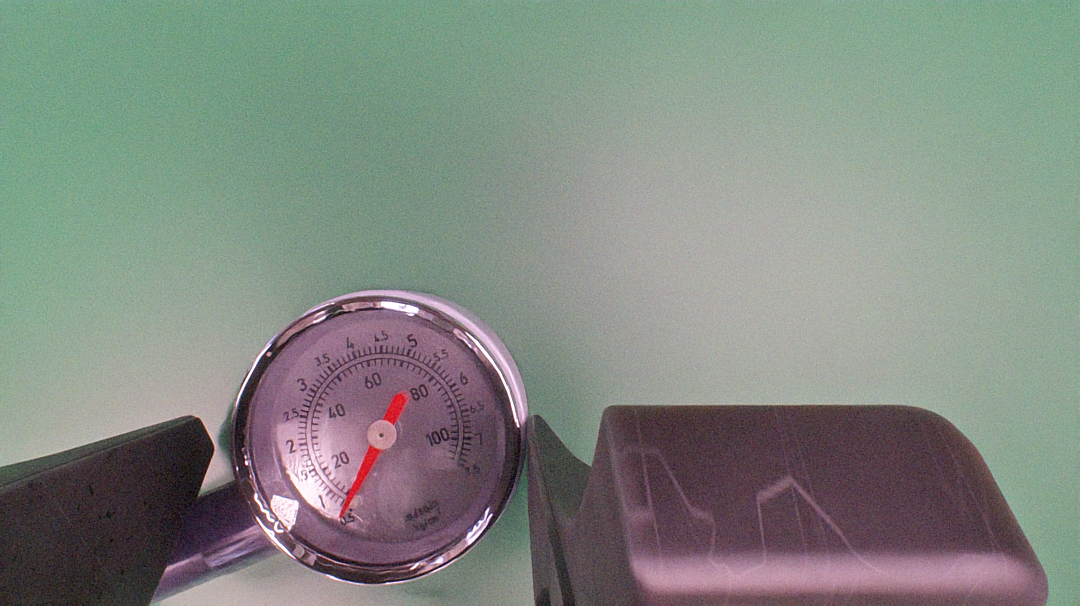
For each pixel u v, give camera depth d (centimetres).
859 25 15.7
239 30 15.7
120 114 15.8
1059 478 15.8
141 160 15.8
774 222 15.8
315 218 15.8
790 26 15.7
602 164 15.8
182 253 15.8
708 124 15.7
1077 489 15.8
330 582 16.0
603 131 15.7
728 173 15.7
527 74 15.7
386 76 15.7
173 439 13.7
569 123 15.7
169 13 15.7
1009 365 15.8
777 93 15.7
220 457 15.9
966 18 15.7
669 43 15.7
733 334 15.8
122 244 15.8
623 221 15.8
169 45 15.8
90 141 15.8
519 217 15.8
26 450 15.9
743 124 15.7
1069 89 15.7
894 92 15.7
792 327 15.8
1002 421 15.8
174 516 13.8
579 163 15.8
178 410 15.9
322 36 15.7
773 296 15.8
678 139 15.7
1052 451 15.8
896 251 15.8
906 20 15.7
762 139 15.7
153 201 15.8
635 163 15.7
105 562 11.7
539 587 10.6
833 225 15.8
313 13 15.7
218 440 15.9
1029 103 15.7
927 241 15.7
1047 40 15.7
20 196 15.8
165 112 15.8
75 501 10.9
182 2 15.7
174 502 13.8
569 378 15.8
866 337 15.8
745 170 15.7
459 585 15.9
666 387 15.8
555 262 15.8
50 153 15.8
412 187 15.8
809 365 15.8
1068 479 15.8
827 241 15.8
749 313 15.8
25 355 15.9
